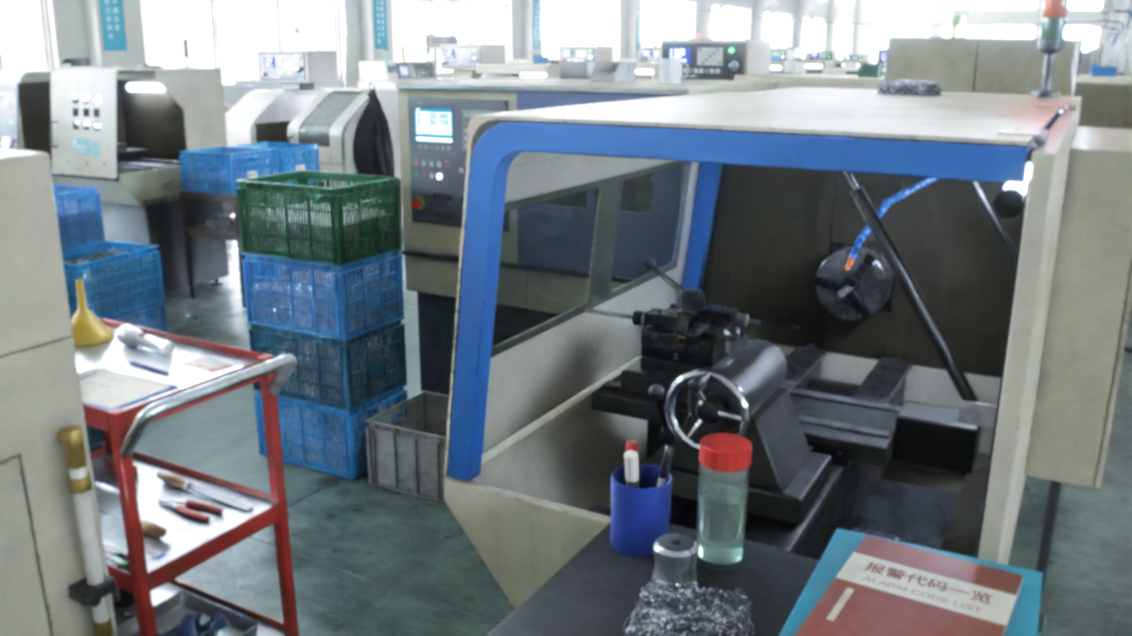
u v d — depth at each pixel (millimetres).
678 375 1764
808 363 2195
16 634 1252
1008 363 1122
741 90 3460
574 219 3312
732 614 1074
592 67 3967
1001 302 2070
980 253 2068
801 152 1190
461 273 1496
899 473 2242
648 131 1284
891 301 2208
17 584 1245
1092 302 1774
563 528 1508
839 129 1176
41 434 1251
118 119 6713
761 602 1148
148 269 4867
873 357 2240
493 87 3344
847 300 2096
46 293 1232
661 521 1249
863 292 2111
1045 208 1064
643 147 1293
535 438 1825
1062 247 1778
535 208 3379
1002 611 1009
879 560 1116
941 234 2100
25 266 1201
